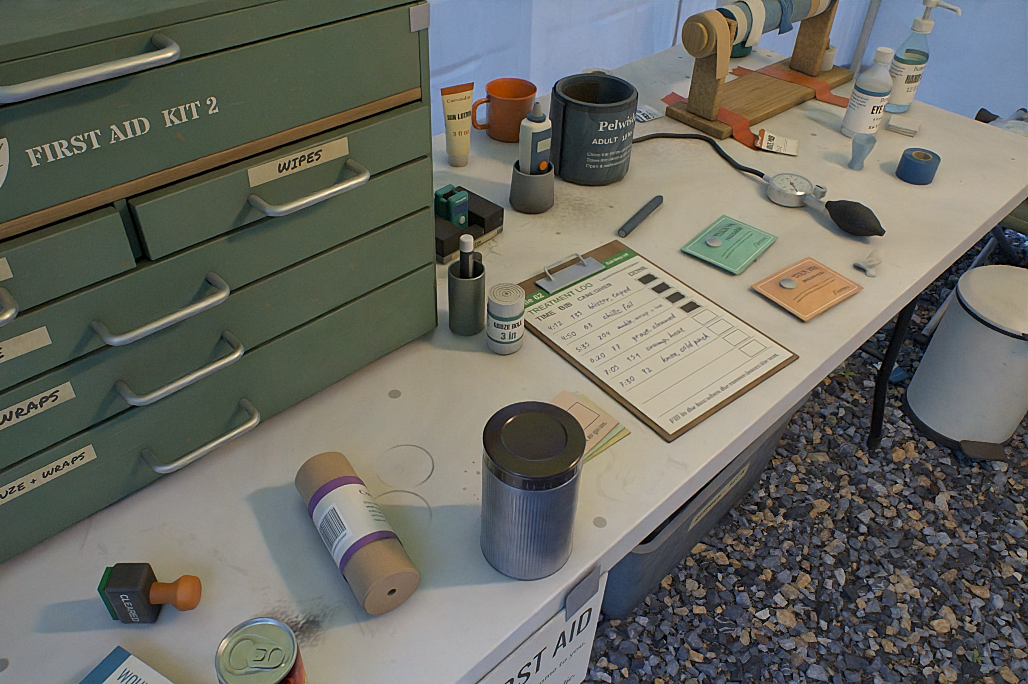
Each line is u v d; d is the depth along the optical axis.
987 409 1.782
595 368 0.932
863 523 1.710
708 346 0.969
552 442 0.656
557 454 0.645
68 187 0.589
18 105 0.539
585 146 1.221
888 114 1.516
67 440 0.681
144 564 0.660
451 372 0.926
